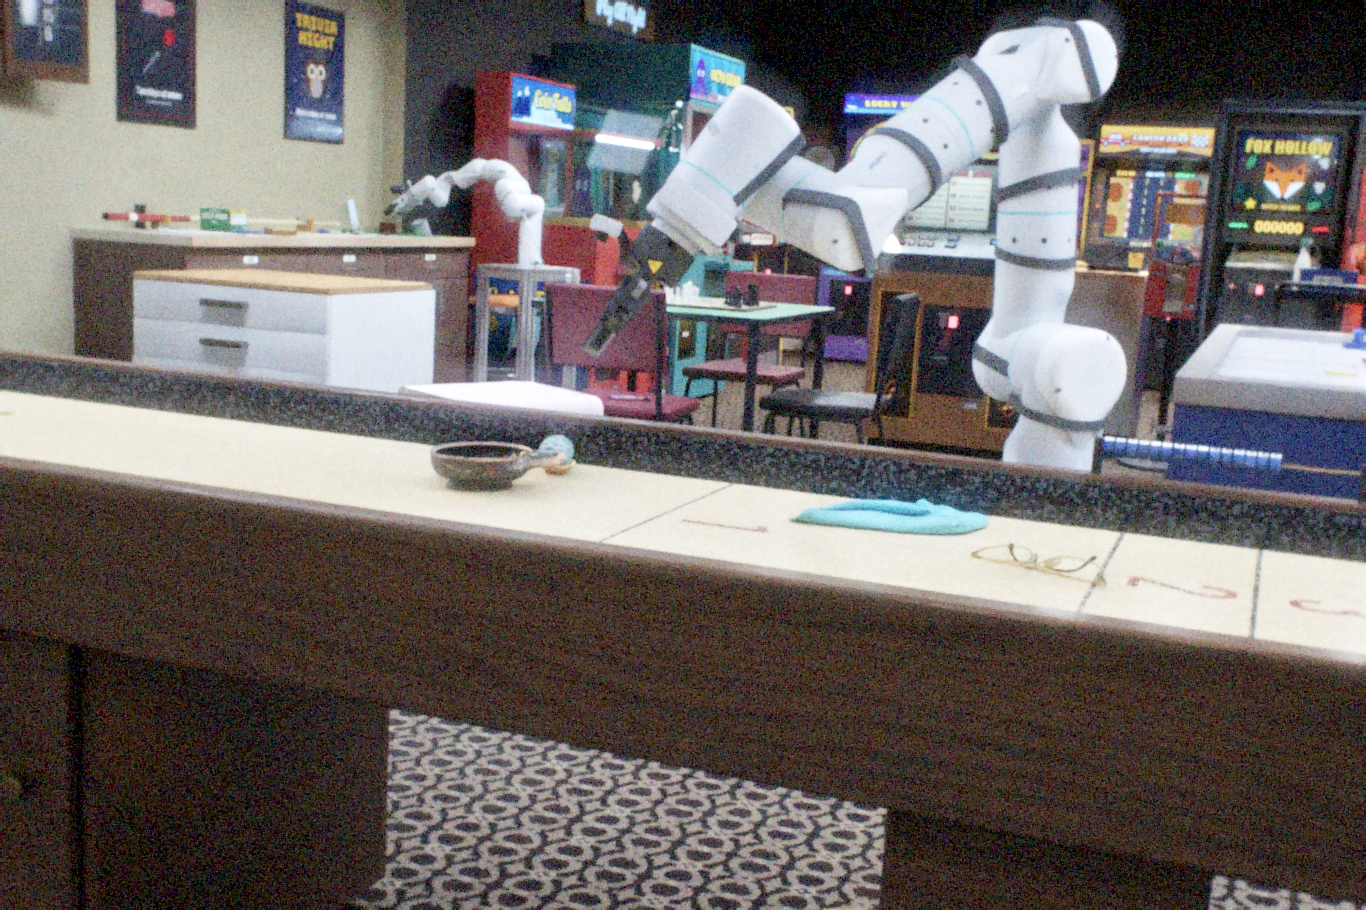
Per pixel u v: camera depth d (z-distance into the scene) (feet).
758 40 37.747
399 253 21.231
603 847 8.319
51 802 5.527
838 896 7.881
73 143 17.609
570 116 26.430
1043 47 6.068
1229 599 4.802
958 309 23.804
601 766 9.519
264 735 6.438
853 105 37.281
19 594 5.125
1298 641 4.341
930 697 3.954
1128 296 23.864
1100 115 36.280
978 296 22.678
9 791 5.463
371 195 23.393
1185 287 22.346
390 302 16.149
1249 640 3.703
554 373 24.730
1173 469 10.645
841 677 4.041
